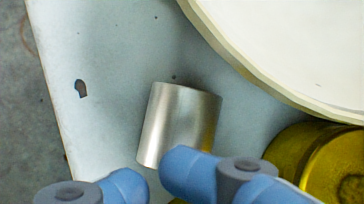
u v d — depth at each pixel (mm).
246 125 222
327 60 199
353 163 182
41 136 988
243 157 98
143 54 207
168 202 211
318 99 150
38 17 194
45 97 989
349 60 201
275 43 194
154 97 181
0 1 960
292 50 197
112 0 203
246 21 192
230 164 92
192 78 214
